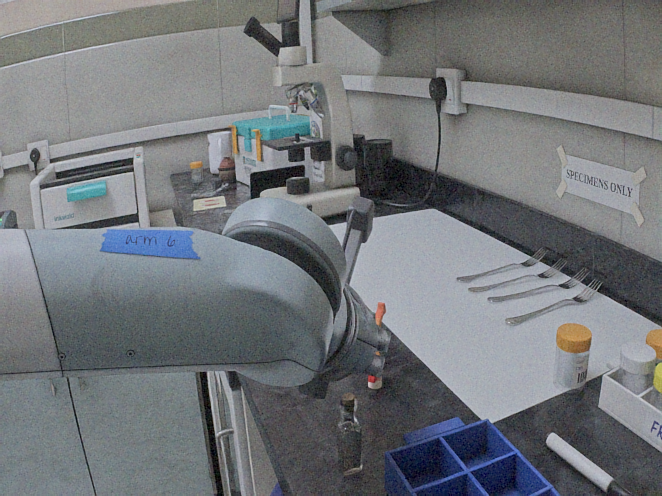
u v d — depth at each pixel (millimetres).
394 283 908
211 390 1469
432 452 477
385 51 1496
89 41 1800
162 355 260
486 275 905
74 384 1449
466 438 486
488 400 582
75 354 240
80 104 1841
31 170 1825
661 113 644
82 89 1831
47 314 229
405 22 1379
